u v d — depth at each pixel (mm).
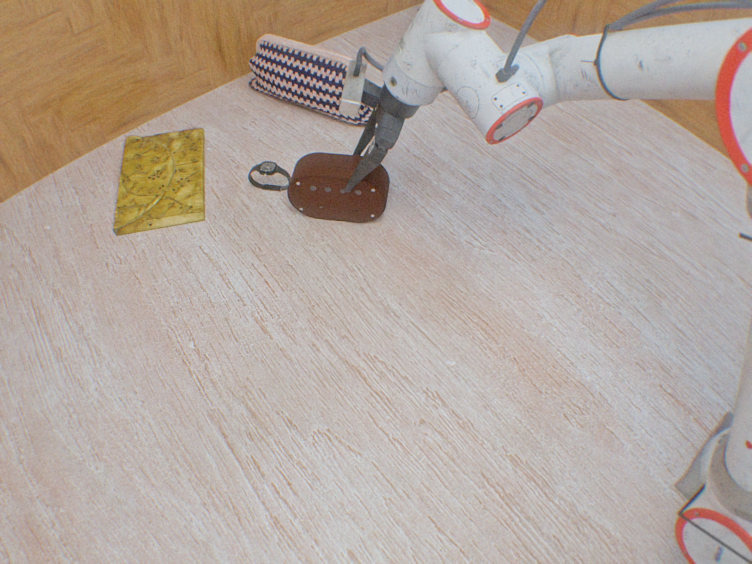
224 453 686
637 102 1150
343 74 997
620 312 812
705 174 1009
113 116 1040
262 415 719
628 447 681
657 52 471
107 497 643
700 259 875
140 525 624
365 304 826
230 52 1134
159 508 638
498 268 865
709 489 445
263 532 625
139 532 618
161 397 733
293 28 1201
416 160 1017
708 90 444
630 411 712
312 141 1052
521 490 653
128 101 1042
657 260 874
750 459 385
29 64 846
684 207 950
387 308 821
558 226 919
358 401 732
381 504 647
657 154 1041
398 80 675
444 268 865
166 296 835
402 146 1041
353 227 918
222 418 716
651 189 978
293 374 756
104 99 1001
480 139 1055
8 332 791
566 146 1047
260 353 776
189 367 761
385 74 691
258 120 1095
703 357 759
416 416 718
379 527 630
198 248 893
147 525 624
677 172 1009
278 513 640
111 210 949
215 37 1084
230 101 1138
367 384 747
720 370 744
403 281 851
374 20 1346
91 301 829
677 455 669
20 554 585
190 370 759
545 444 690
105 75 970
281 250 889
